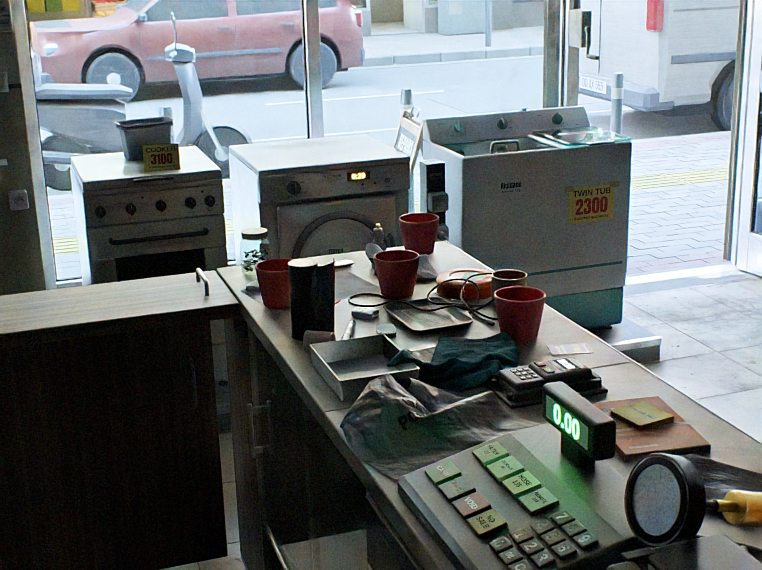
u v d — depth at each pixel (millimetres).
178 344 2984
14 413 2892
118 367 2948
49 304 2751
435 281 2833
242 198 4533
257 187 4244
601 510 1574
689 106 10169
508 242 4639
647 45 9891
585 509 1582
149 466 3052
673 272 6039
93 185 4013
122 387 2966
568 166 4633
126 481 3042
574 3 5334
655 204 7499
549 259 4724
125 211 4075
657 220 7104
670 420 1978
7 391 2870
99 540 3063
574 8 5341
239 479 3113
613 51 10447
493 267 4648
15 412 2892
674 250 6459
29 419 2909
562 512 1580
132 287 2865
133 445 3020
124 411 2986
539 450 1756
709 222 7024
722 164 8651
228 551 3461
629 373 2229
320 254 4350
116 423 2988
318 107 5082
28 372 2874
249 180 4364
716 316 5372
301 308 2428
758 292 5696
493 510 1622
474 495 1669
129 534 3087
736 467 1812
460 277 2737
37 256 4699
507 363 2244
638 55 10056
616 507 1578
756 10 5655
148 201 4093
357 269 2950
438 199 4487
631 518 1500
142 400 2994
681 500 1428
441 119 4832
